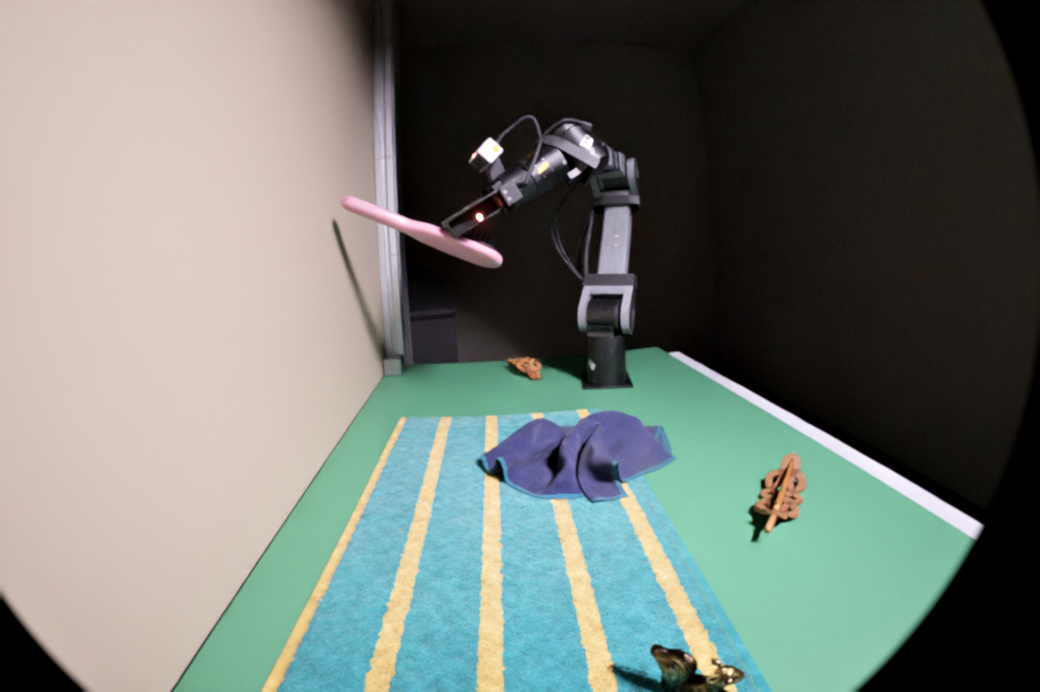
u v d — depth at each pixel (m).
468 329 2.973
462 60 2.879
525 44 2.861
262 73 0.344
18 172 0.100
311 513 0.342
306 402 0.426
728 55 2.317
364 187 0.746
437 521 0.334
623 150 2.884
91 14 0.126
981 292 0.650
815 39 1.438
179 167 0.231
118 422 0.157
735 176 2.513
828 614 0.127
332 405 0.507
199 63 0.241
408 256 2.958
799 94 1.691
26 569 0.062
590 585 0.233
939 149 0.821
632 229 2.911
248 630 0.179
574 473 0.377
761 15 1.832
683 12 2.238
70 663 0.052
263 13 0.329
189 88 0.233
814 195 1.711
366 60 0.757
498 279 2.951
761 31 1.882
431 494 0.381
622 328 0.650
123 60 0.162
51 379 0.116
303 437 0.404
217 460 0.245
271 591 0.225
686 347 2.943
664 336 2.943
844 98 1.348
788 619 0.143
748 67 2.121
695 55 2.771
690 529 0.278
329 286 0.539
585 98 2.872
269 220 0.372
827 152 1.557
